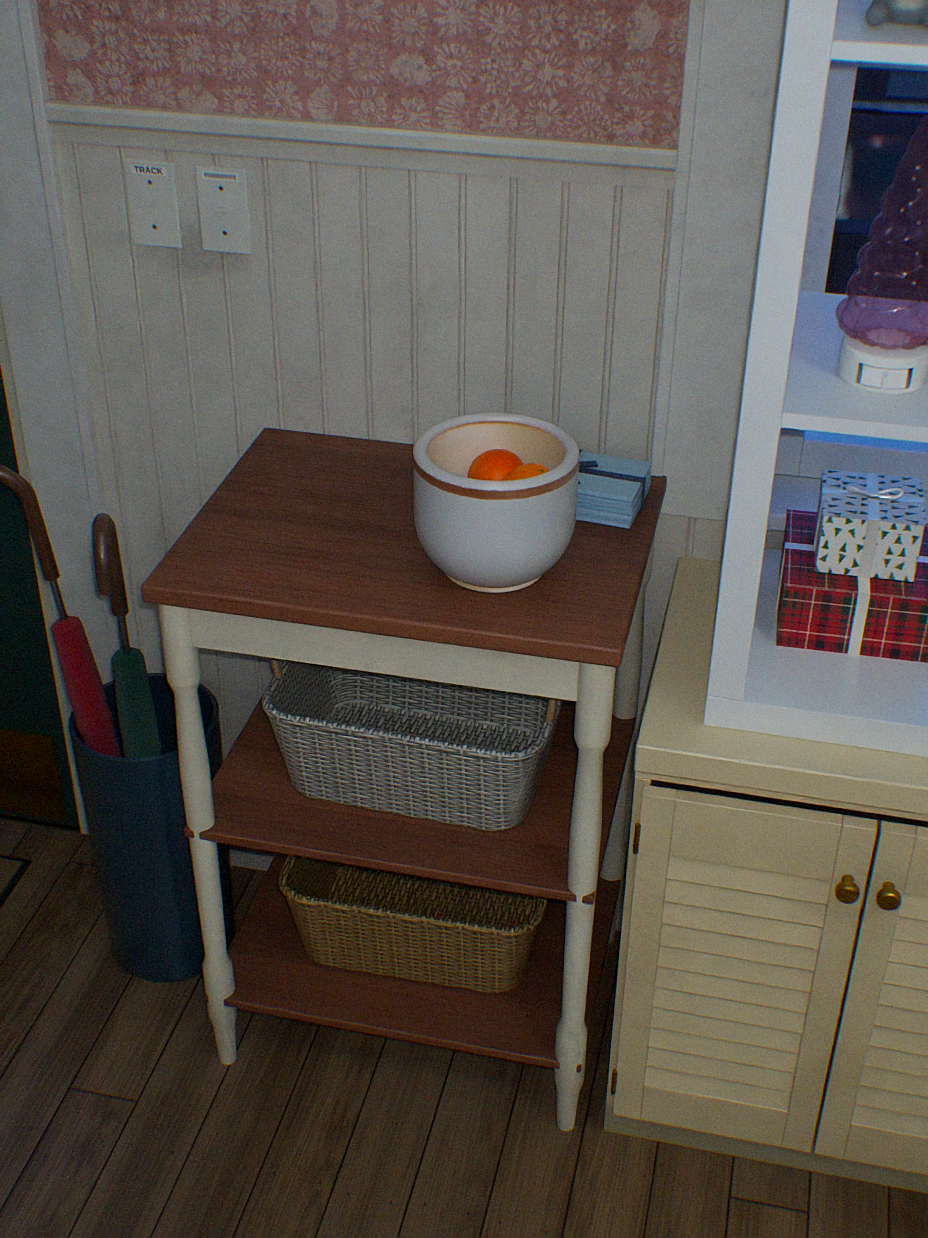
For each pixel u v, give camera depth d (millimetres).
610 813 2072
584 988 2042
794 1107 2055
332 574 1840
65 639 2149
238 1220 2075
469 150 1880
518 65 1831
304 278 2042
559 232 1928
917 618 1816
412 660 1810
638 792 1852
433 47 1842
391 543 1903
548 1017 2186
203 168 1985
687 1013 2019
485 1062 2306
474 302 2005
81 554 2363
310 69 1891
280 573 1841
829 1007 1942
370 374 2099
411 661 1811
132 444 2249
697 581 2081
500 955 2154
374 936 2186
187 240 2051
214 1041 2335
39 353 2183
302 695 2136
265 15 1867
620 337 1985
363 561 1866
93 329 2158
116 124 1967
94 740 2248
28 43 1932
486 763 1946
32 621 2487
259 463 2079
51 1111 2223
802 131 1419
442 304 2017
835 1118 2049
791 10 1365
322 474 2054
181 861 2299
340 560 1867
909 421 1563
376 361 2084
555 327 1999
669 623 1993
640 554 1886
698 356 1959
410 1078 2280
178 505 2290
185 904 2348
